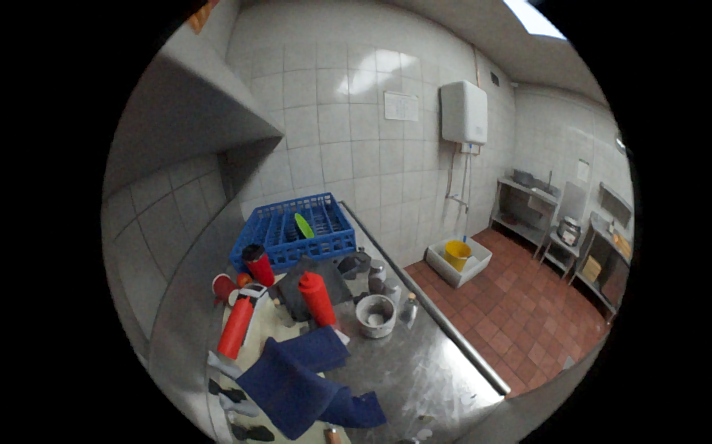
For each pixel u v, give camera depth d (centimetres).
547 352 44.1
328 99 83.0
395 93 95.1
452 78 103.3
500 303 112.3
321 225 82.5
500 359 66.0
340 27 58.3
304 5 37.2
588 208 75.1
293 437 8.3
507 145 176.0
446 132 114.9
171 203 25.6
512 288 122.7
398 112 102.5
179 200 30.2
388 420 15.1
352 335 34.9
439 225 170.5
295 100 75.7
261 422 9.6
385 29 66.9
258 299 37.9
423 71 93.2
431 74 96.2
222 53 33.1
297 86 72.0
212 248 46.4
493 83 120.9
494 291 126.7
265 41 46.2
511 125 164.8
